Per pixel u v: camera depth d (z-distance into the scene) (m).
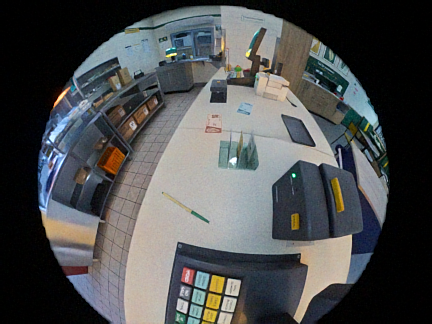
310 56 1.014
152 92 1.612
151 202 0.269
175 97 2.459
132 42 0.791
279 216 0.209
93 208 0.974
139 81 1.148
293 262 0.174
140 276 0.181
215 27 1.038
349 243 0.168
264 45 0.669
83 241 0.624
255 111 0.452
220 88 0.418
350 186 0.126
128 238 0.992
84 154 0.812
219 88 0.419
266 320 0.083
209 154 0.334
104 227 1.024
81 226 0.643
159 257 0.208
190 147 0.350
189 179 0.297
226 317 0.101
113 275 0.744
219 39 1.388
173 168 0.315
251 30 0.510
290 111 0.476
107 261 0.819
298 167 0.167
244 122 0.408
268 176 0.295
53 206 0.312
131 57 1.080
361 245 0.322
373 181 0.256
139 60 1.320
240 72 0.666
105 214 1.107
